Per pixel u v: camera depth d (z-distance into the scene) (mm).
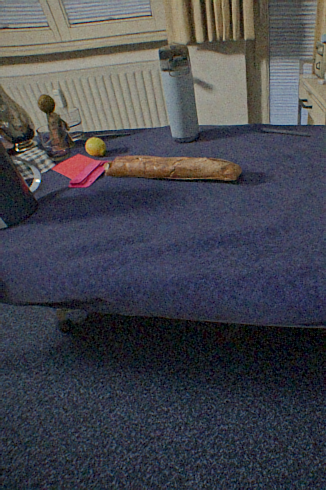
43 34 1621
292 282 428
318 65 1392
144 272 449
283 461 754
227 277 435
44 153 761
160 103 1714
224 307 427
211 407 880
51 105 777
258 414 861
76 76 1599
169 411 869
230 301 425
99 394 905
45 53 1523
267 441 798
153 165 646
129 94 1677
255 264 453
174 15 1405
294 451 773
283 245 487
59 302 459
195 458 765
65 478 724
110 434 810
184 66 690
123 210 581
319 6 1363
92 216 570
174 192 623
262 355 1017
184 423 841
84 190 649
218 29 1411
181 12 1339
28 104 1707
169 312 448
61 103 1681
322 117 1138
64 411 858
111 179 679
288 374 959
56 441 792
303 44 1661
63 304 481
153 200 604
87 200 618
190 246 490
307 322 419
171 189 633
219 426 835
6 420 837
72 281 450
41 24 1592
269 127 892
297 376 952
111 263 464
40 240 516
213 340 1068
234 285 430
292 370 969
